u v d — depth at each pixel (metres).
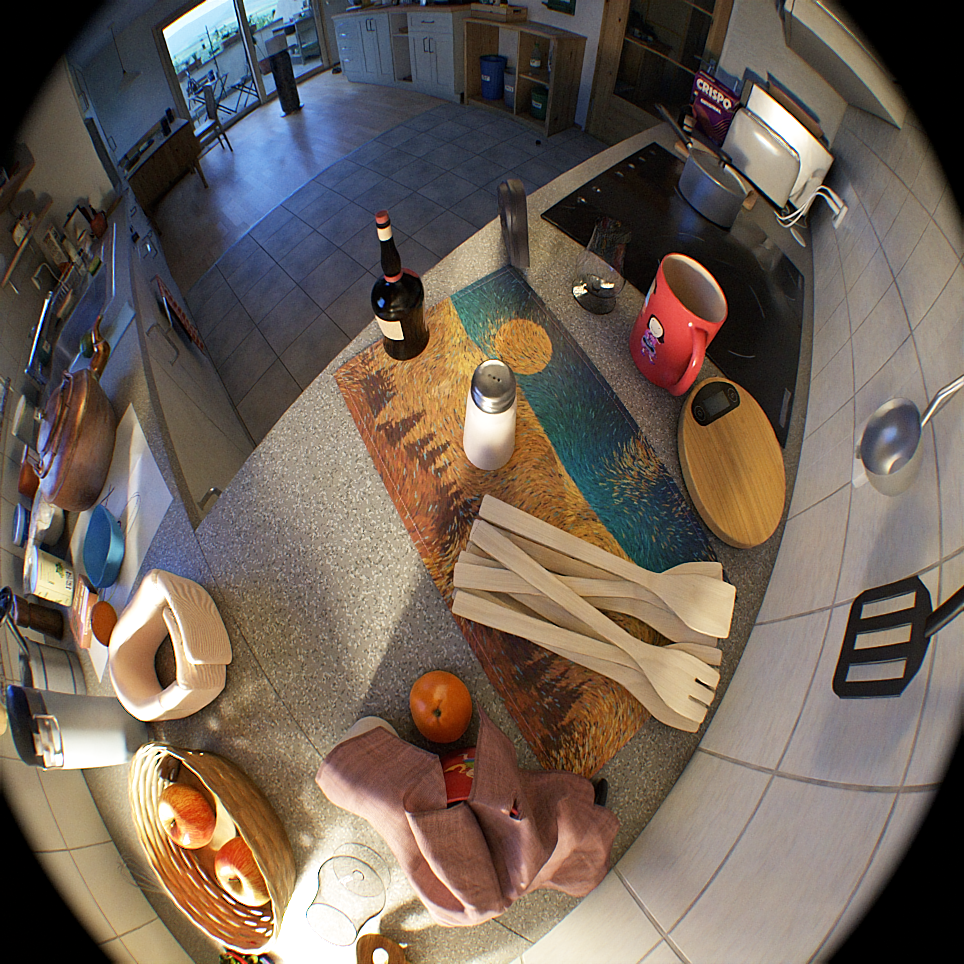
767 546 0.362
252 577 0.358
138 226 1.078
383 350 0.443
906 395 0.150
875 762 0.061
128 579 0.346
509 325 0.453
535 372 0.431
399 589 0.358
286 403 1.473
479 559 0.344
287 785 0.286
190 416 0.693
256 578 0.358
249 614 0.345
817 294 0.516
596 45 1.604
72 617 0.290
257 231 1.913
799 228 0.651
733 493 0.361
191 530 0.372
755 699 0.251
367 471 0.396
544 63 1.968
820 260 0.536
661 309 0.351
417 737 0.312
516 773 0.253
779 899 0.065
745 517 0.351
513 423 0.338
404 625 0.347
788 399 0.428
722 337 0.457
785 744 0.171
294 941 0.203
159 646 0.322
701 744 0.289
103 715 0.197
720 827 0.177
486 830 0.211
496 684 0.327
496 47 2.096
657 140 0.692
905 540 0.118
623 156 0.632
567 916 0.233
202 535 0.371
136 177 1.489
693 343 0.324
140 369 0.463
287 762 0.295
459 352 0.440
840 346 0.352
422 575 0.362
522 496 0.385
